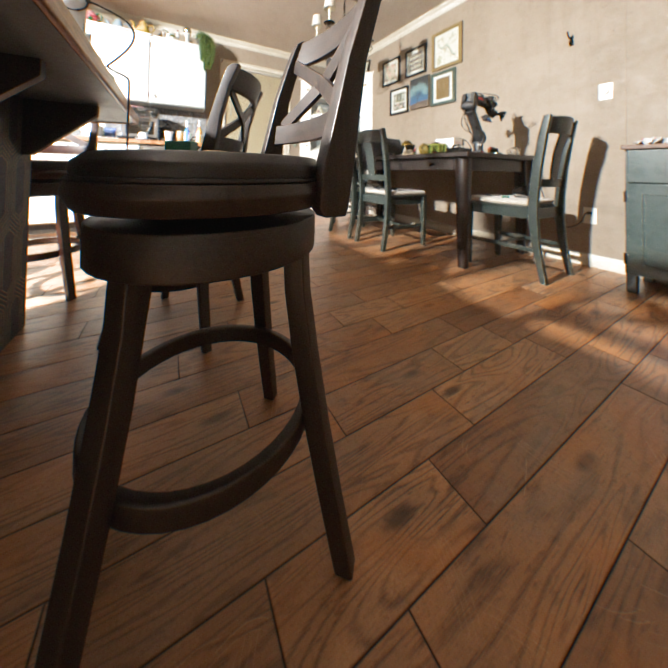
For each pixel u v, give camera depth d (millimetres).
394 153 2484
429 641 366
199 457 594
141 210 308
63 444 616
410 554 449
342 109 434
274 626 376
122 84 2975
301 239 433
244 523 484
